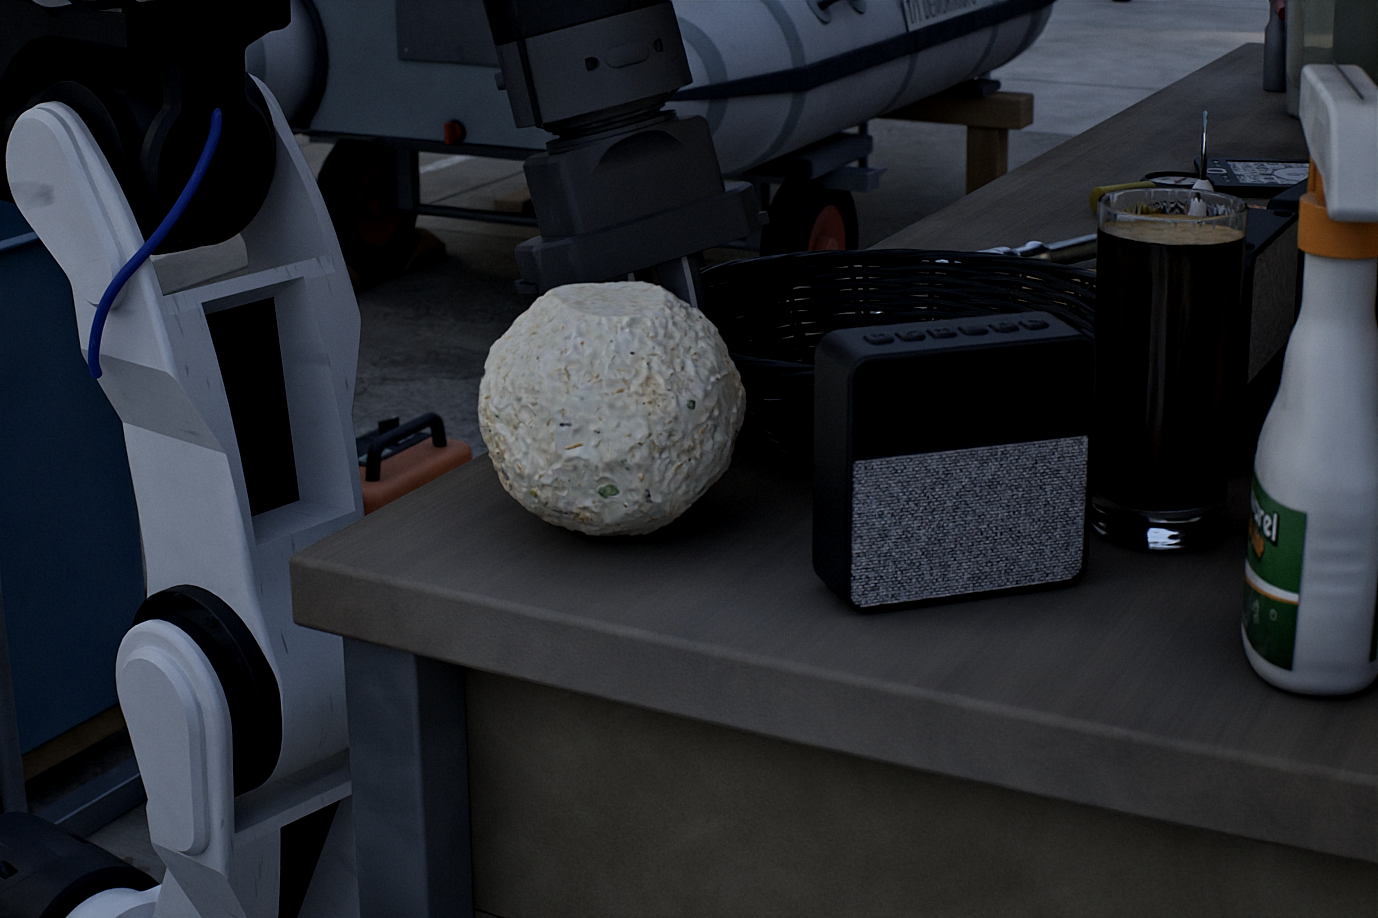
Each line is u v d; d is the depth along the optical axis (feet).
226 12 4.305
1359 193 2.289
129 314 4.244
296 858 4.766
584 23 3.198
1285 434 2.439
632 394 2.897
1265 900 2.514
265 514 4.528
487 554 3.032
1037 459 2.763
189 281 16.358
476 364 13.904
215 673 4.273
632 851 3.042
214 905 4.546
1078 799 2.450
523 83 3.268
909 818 2.774
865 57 13.285
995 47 15.637
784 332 3.738
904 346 2.707
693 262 3.353
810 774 2.845
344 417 4.468
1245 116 6.270
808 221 13.795
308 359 4.494
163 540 4.476
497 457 3.016
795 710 2.641
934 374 2.699
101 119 4.300
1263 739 2.353
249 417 4.505
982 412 2.726
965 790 2.718
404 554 3.042
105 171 4.233
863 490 2.722
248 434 4.506
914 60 14.113
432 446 10.769
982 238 4.817
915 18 14.008
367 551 3.058
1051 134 21.203
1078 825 2.637
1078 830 2.639
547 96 3.240
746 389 3.213
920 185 18.948
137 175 4.294
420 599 2.936
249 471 4.512
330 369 4.455
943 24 14.402
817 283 3.806
